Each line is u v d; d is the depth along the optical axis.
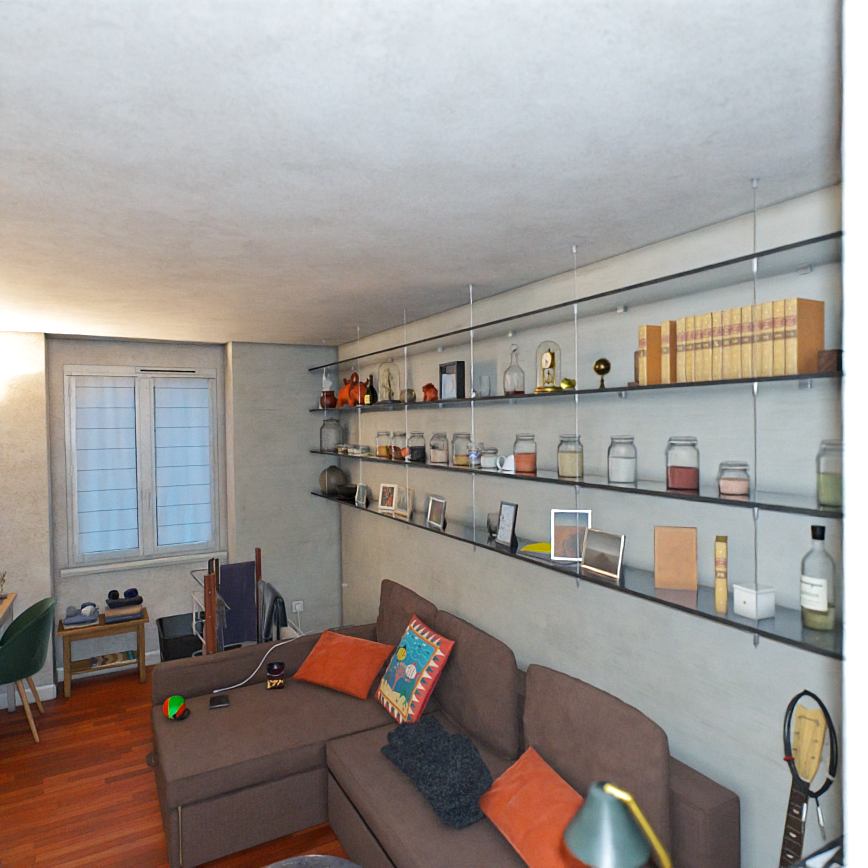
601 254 2.337
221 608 3.684
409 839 2.057
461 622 2.841
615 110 1.245
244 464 4.715
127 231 1.979
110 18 0.941
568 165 1.512
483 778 2.198
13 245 2.114
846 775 1.674
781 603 1.823
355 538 4.812
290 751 2.640
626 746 1.927
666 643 2.196
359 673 3.148
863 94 0.429
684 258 2.094
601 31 0.990
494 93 1.173
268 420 4.800
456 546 3.464
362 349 4.604
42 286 2.741
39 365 4.067
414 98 1.187
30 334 4.041
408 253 2.285
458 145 1.393
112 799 3.000
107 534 4.488
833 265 1.675
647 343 2.003
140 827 2.788
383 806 2.232
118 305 3.201
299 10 0.929
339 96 1.176
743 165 1.526
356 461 4.759
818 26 0.985
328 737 2.733
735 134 1.358
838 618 1.684
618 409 2.373
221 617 3.698
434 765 2.326
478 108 1.229
